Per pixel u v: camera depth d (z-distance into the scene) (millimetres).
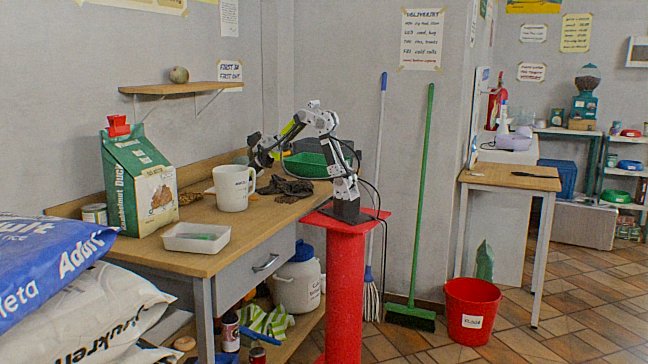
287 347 1998
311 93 2721
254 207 1801
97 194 1634
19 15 1346
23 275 836
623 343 2464
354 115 2652
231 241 1470
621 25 3772
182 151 2061
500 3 4066
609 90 3903
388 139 2608
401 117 2552
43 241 943
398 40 2467
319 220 1803
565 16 3903
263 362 1811
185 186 2065
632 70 3812
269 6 2496
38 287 871
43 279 886
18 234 973
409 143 2568
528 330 2571
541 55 4036
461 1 2309
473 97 2974
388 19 2462
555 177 2539
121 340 1006
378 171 2574
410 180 2613
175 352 1235
